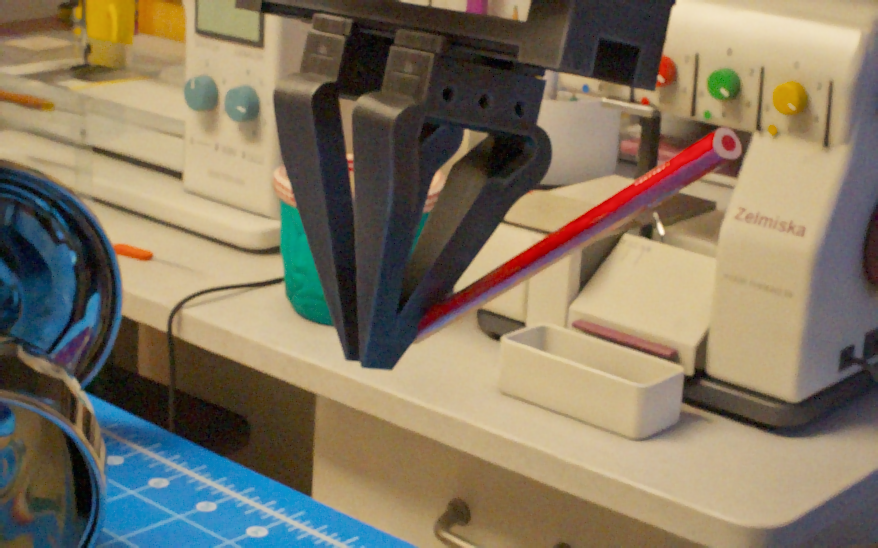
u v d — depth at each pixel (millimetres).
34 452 533
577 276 1210
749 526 994
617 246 1234
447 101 429
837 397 1153
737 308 1124
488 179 449
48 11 4097
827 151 1092
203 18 1467
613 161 1731
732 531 999
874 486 1084
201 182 1515
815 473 1067
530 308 1232
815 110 1091
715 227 1282
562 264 1204
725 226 1121
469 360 1235
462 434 1132
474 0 1961
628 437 1107
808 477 1061
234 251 1462
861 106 1081
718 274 1130
